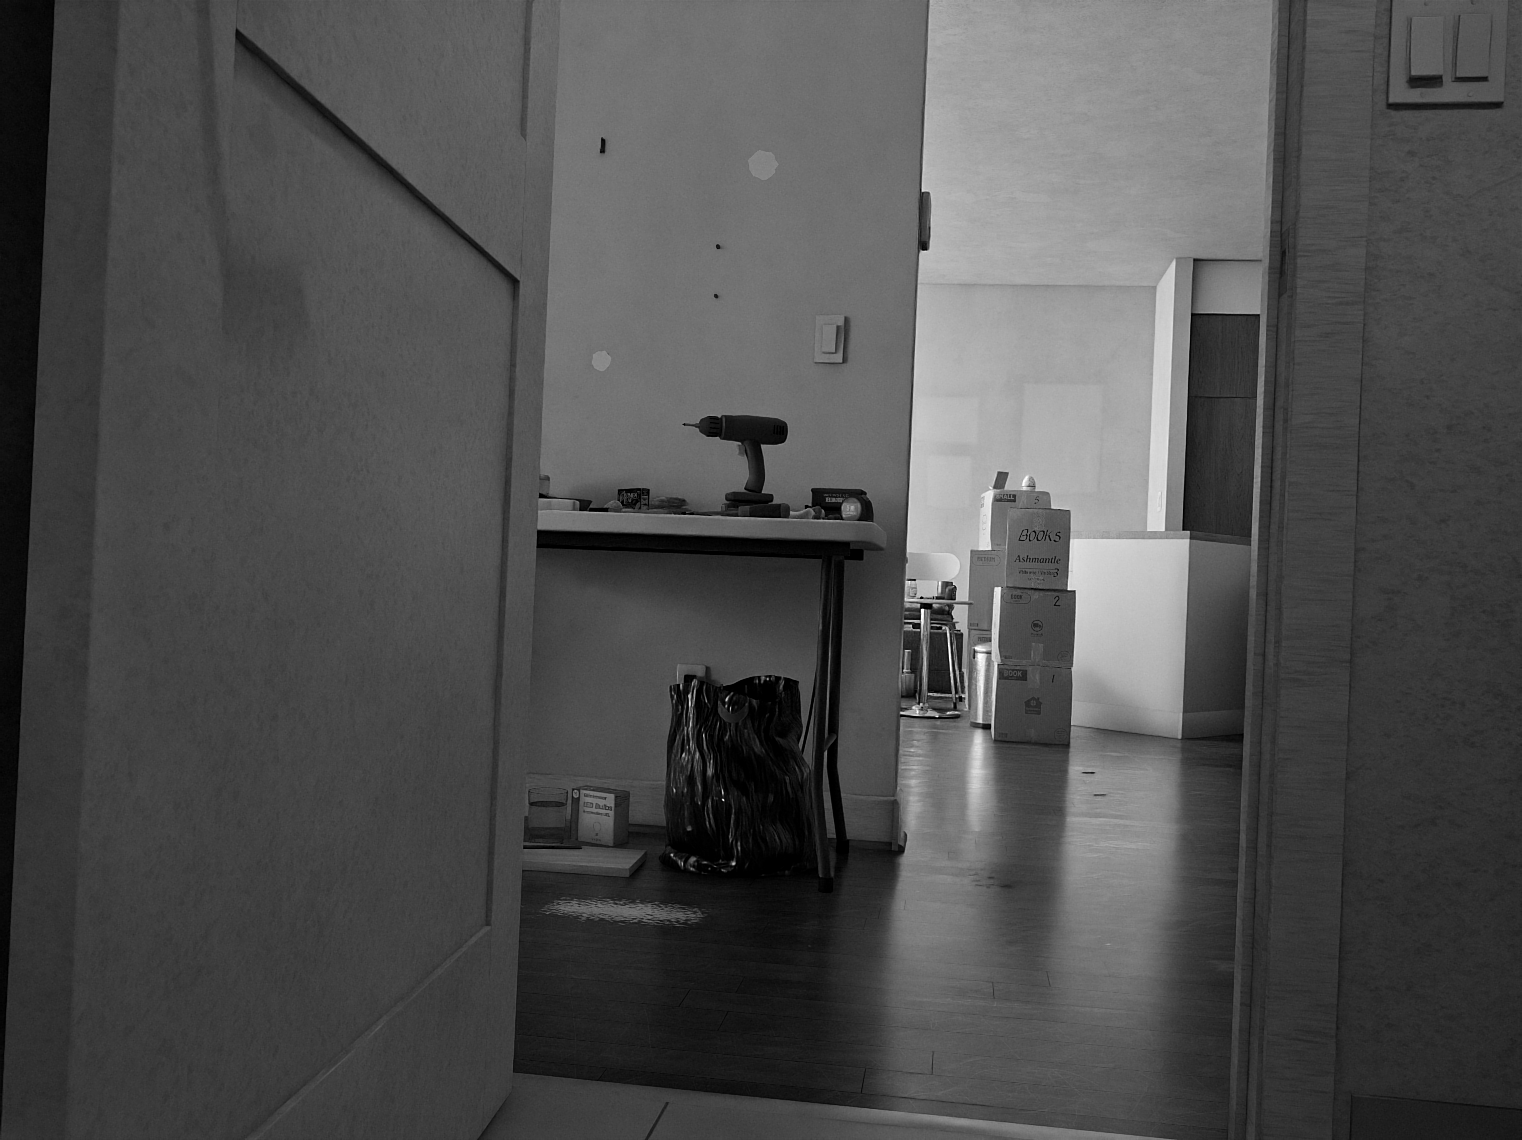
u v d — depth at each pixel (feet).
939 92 16.847
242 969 2.707
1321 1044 4.414
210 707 2.528
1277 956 4.439
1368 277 4.473
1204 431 24.542
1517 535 4.391
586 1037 5.573
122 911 2.211
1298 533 4.450
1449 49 4.428
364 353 3.217
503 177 4.259
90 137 2.097
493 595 4.424
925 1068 5.380
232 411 2.565
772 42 10.194
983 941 7.386
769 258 10.171
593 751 10.318
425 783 3.807
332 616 3.090
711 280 10.236
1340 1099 4.446
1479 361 4.417
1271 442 4.631
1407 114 4.463
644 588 10.277
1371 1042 4.434
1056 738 17.477
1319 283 4.453
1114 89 16.501
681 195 10.282
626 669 10.289
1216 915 8.240
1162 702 19.062
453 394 3.913
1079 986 6.608
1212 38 14.890
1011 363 27.093
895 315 10.020
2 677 2.619
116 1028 2.208
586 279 10.386
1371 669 4.452
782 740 8.897
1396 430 4.452
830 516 8.637
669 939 7.151
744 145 10.214
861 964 6.831
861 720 10.011
